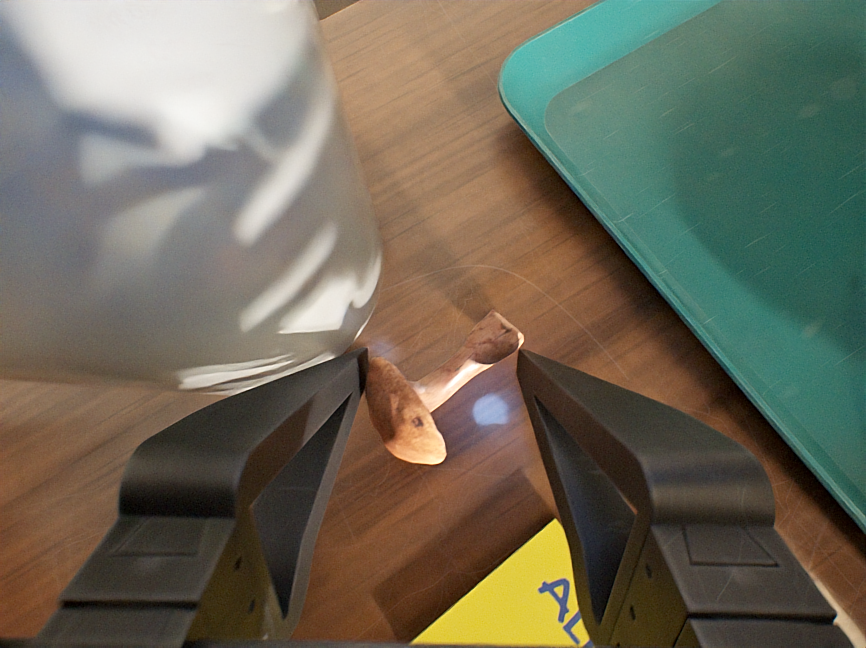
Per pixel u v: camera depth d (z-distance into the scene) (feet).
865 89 0.570
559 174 0.529
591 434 0.288
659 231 0.527
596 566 0.307
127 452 0.500
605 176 0.555
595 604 0.299
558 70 0.596
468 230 0.559
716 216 0.528
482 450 0.474
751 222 0.522
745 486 0.220
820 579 0.417
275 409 0.291
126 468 0.226
